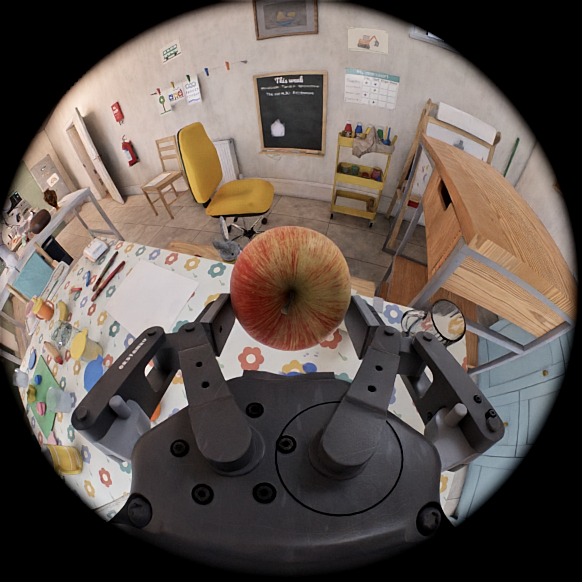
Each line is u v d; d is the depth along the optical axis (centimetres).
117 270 51.8
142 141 175.1
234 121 144.2
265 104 123.8
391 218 176.4
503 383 56.8
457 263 28.2
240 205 109.4
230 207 109.7
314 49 73.4
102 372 26.9
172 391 32.3
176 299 44.7
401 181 131.1
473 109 61.5
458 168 39.1
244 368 35.1
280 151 158.2
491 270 25.9
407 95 82.0
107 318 42.3
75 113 99.4
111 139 171.4
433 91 69.0
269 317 9.5
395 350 6.6
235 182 127.2
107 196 308.3
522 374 45.5
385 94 88.8
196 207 206.4
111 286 49.1
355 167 142.4
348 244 156.2
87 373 26.1
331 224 171.6
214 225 181.6
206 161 99.7
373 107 102.0
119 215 232.3
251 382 5.6
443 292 72.0
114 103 116.9
